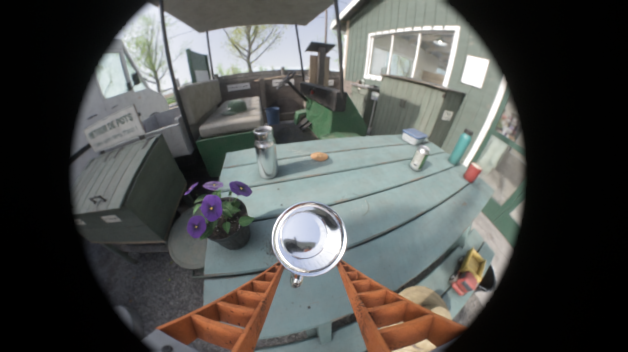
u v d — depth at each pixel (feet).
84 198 1.013
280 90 11.779
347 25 9.166
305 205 0.440
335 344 1.007
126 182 1.347
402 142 2.732
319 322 0.671
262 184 1.731
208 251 1.035
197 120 3.159
